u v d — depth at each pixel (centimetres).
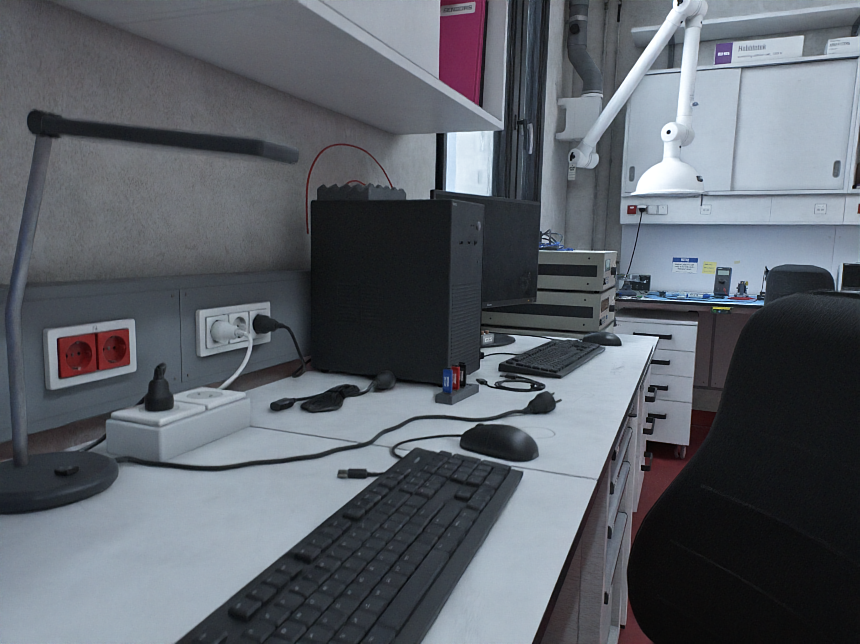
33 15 87.2
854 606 59.3
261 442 91.2
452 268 124.1
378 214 127.9
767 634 68.2
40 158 67.6
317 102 147.3
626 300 353.7
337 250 132.9
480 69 171.6
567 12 406.4
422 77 124.3
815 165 365.4
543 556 59.8
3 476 71.1
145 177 105.8
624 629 201.2
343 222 131.6
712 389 419.2
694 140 384.7
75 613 49.8
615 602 193.4
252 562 57.7
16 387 72.9
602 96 391.3
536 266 201.2
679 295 381.0
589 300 214.7
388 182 188.3
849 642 59.3
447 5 171.4
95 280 95.9
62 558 58.0
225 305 115.3
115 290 93.6
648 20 416.6
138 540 61.5
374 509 64.5
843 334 65.1
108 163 99.1
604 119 373.8
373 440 91.4
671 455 368.2
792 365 69.8
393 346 129.7
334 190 132.7
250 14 90.9
